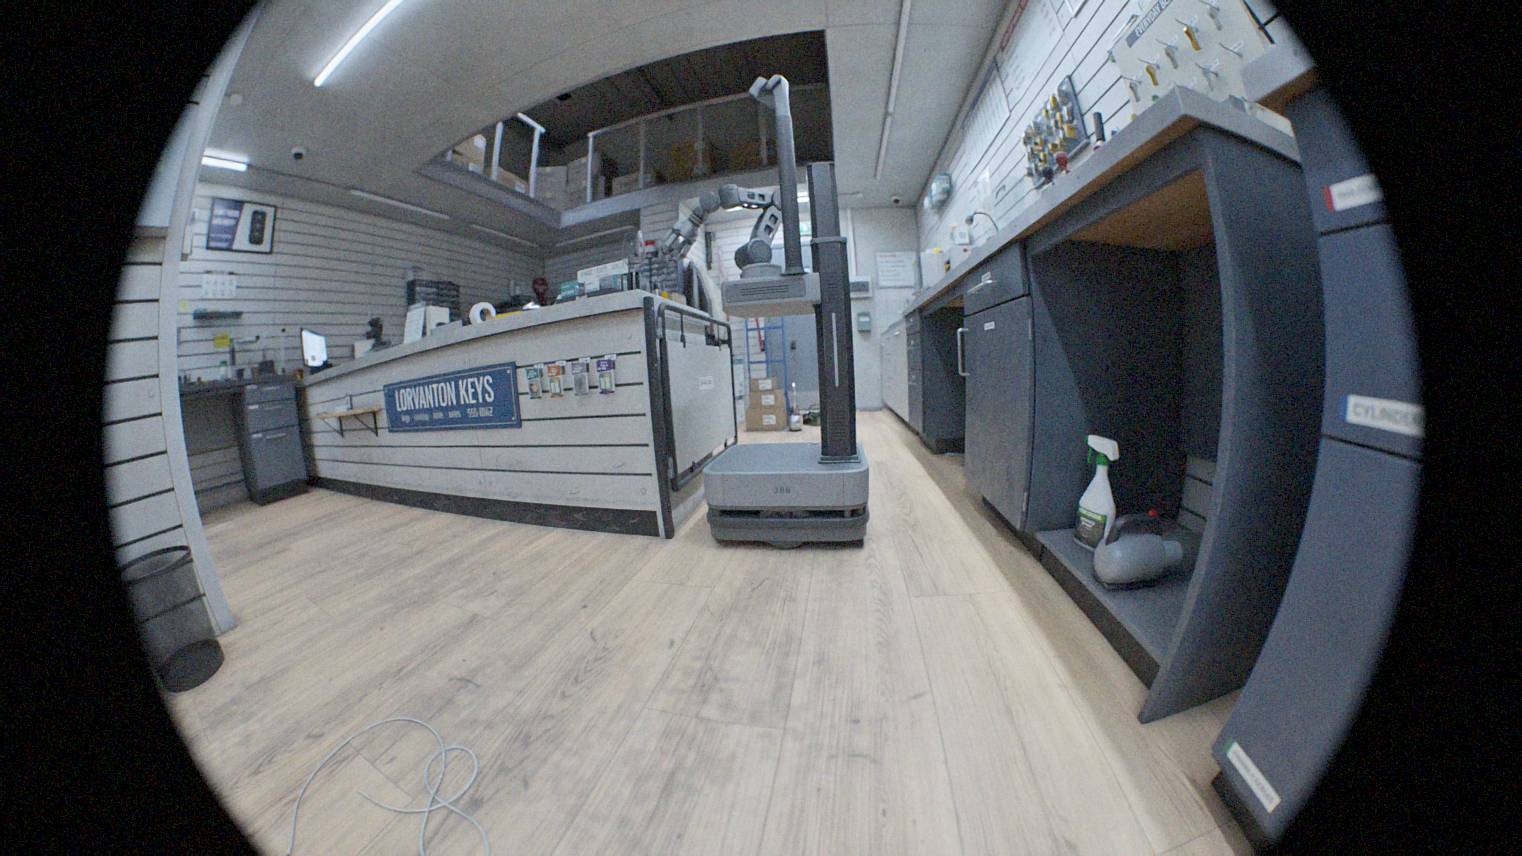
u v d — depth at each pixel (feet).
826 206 3.638
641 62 5.645
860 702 1.874
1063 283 2.642
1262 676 0.580
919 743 1.530
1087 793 0.972
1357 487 0.357
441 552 3.740
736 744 1.644
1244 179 0.757
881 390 15.211
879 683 2.003
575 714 1.784
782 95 3.280
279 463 5.083
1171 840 0.560
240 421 4.408
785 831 1.148
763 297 3.616
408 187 7.633
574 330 4.158
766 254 4.567
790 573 3.432
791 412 11.843
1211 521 1.039
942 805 1.160
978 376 4.062
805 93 13.778
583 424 4.310
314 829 0.543
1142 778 0.906
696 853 1.044
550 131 14.547
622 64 5.608
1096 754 1.144
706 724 1.781
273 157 3.727
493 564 3.565
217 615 1.321
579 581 3.333
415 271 9.865
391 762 1.124
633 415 4.207
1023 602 2.522
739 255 4.598
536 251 15.688
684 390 4.752
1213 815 0.533
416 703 1.587
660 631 2.632
